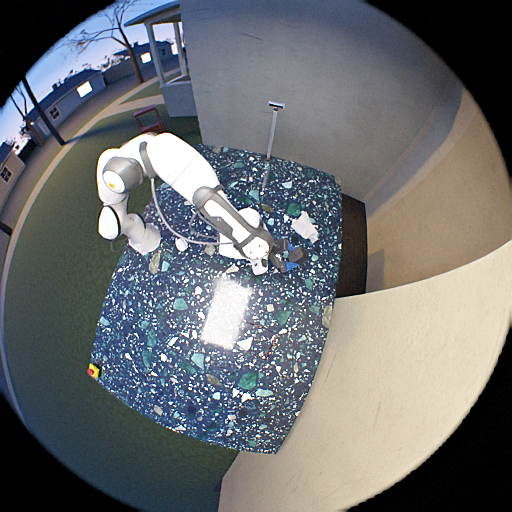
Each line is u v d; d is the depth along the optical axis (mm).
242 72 902
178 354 663
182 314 731
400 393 185
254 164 1051
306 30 366
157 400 562
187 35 518
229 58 774
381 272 1280
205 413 553
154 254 832
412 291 313
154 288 770
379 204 1502
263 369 643
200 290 771
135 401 543
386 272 1202
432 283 240
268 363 653
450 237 498
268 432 507
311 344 678
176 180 335
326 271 799
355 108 869
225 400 585
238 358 663
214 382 619
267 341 690
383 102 658
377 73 449
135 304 739
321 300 750
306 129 1303
